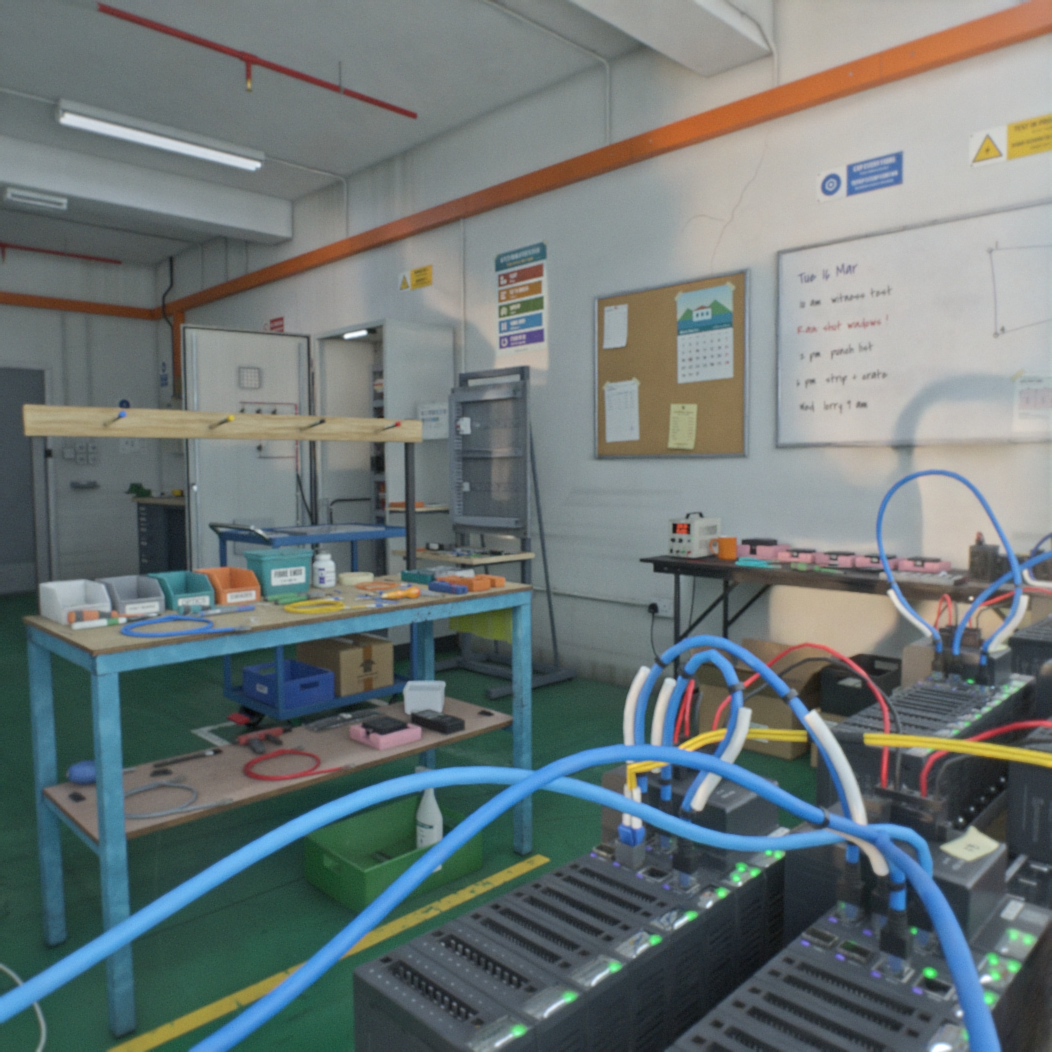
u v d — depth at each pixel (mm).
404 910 2170
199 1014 1748
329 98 4661
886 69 3202
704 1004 454
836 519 3521
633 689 536
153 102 4673
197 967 1917
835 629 3548
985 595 898
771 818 553
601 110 4296
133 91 4529
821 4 3445
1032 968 406
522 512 4324
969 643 963
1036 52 2903
